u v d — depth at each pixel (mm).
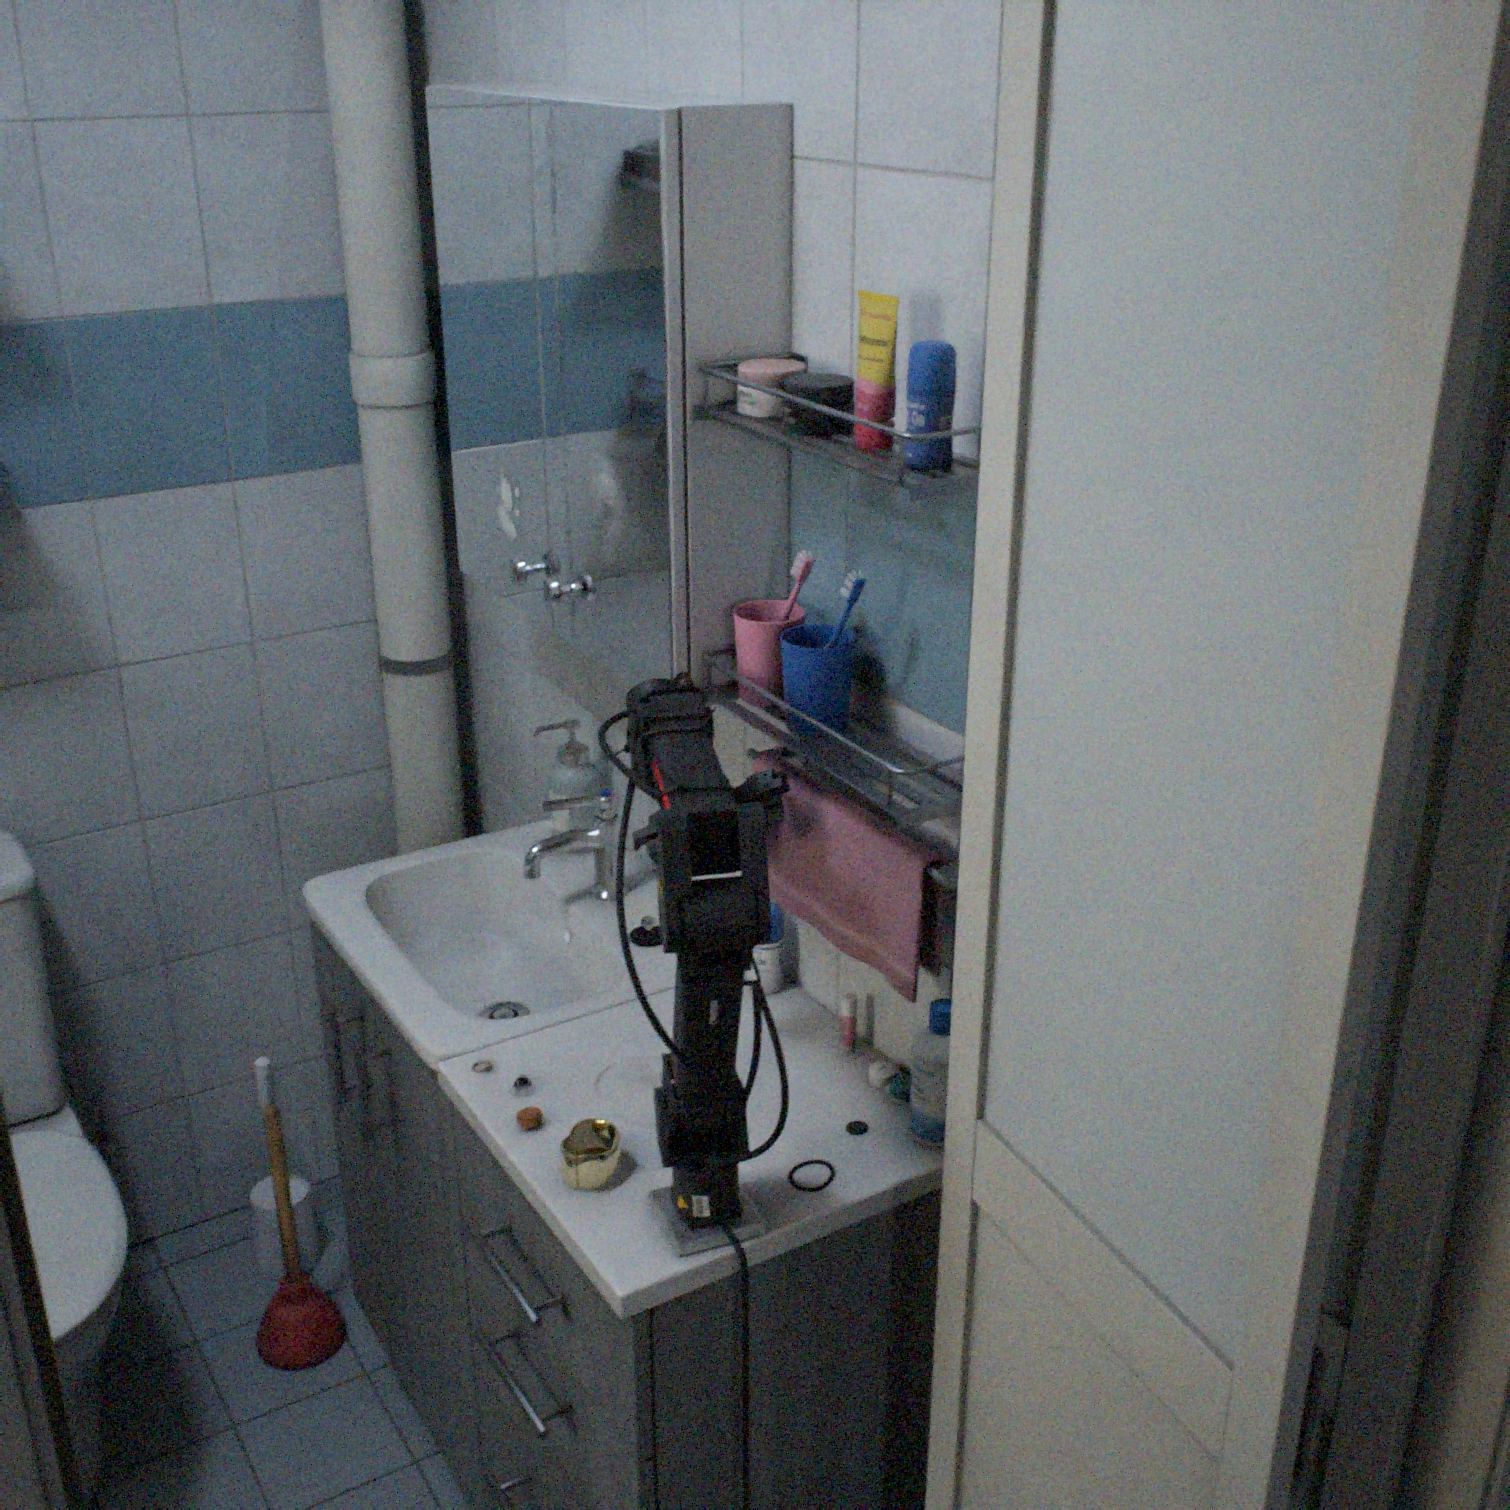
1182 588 1069
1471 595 989
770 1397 1671
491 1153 1792
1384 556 900
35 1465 548
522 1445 1920
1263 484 987
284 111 2364
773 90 1660
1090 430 1127
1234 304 983
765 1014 1414
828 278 1647
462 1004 2205
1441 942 1051
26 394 2313
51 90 2206
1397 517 888
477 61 2218
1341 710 949
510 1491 2002
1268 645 1007
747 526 1772
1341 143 890
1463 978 1045
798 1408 1699
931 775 1673
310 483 2561
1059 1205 1318
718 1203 1568
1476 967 1036
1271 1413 1118
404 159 2339
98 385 2357
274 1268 2755
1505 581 960
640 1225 1600
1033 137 1113
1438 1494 1186
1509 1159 1075
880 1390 1758
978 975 1368
